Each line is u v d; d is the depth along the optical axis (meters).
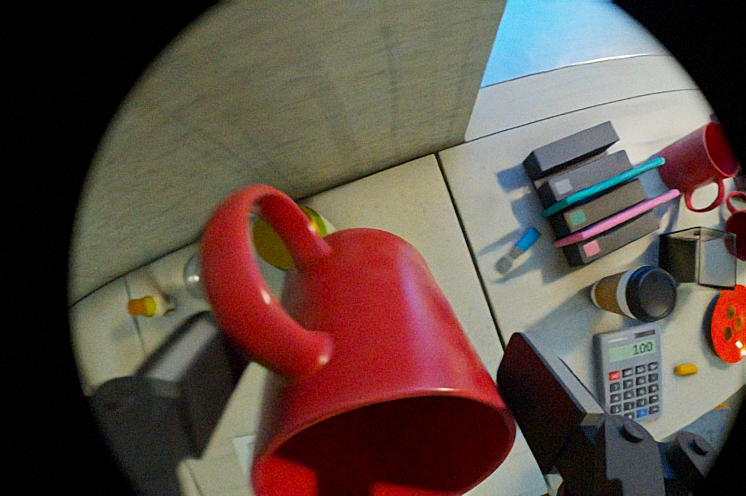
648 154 0.420
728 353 0.406
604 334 0.404
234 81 0.187
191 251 0.421
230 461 0.419
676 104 0.420
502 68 0.421
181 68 0.155
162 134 0.202
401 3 0.172
